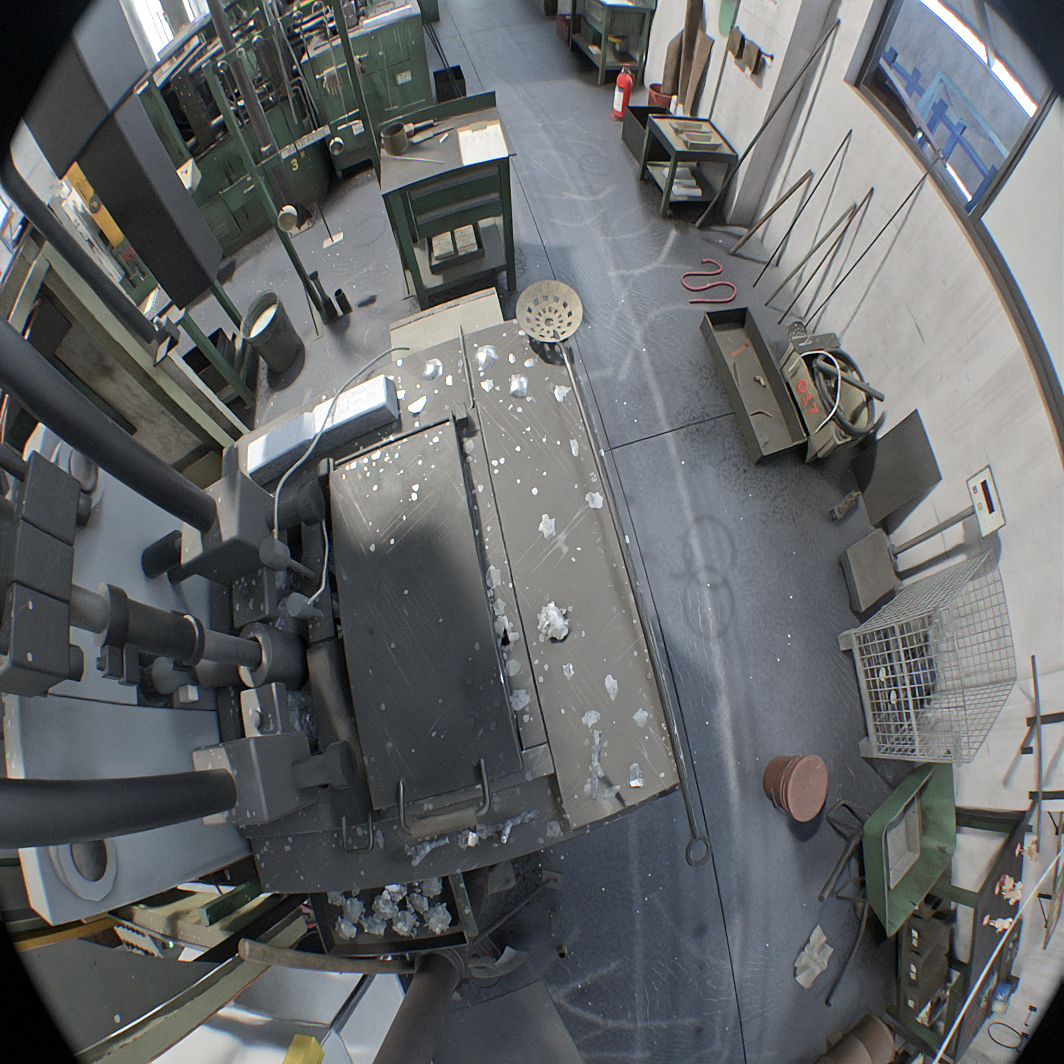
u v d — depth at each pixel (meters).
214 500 0.535
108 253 1.519
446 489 0.705
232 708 0.630
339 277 2.307
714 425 2.055
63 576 0.174
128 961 0.201
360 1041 1.082
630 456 1.998
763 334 2.233
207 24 0.868
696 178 2.447
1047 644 0.747
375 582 0.664
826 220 1.781
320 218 2.495
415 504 0.697
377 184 2.571
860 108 1.158
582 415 0.742
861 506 1.971
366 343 2.159
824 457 2.037
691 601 1.832
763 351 2.105
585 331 2.179
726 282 2.310
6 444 0.325
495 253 2.072
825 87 1.307
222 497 0.541
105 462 0.289
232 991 0.370
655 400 2.080
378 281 2.283
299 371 2.122
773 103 1.601
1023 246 0.590
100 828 0.173
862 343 1.830
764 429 2.058
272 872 0.572
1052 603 0.722
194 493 0.476
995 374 0.941
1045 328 0.604
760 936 1.423
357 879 0.587
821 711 1.698
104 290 0.311
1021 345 0.749
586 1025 1.333
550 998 1.373
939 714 1.391
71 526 0.190
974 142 1.204
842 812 1.560
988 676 1.163
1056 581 0.696
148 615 0.338
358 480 0.707
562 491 0.746
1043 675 0.757
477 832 0.617
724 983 1.366
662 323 2.211
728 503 1.951
